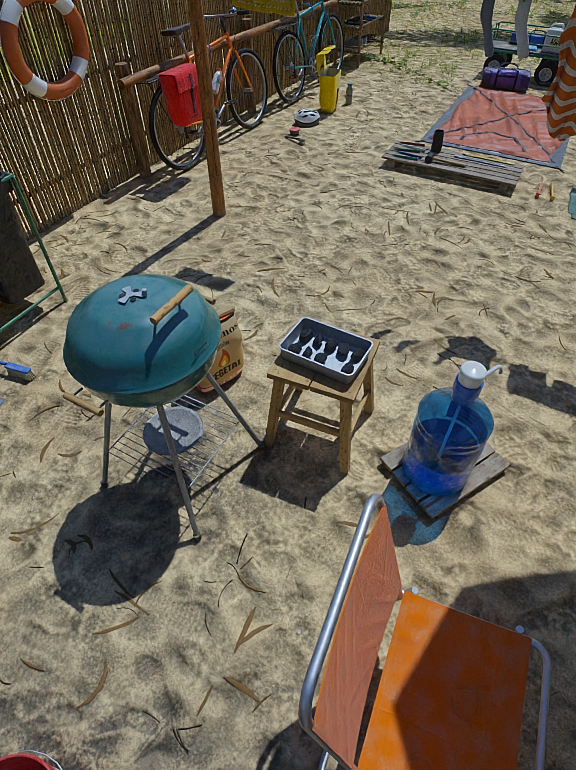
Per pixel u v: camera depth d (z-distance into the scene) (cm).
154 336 128.5
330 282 287.8
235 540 179.4
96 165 357.3
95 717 140.7
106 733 137.8
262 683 146.9
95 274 298.6
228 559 174.4
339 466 195.8
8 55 263.6
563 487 191.4
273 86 527.5
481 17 197.1
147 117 384.7
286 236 324.3
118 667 150.3
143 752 134.7
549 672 120.0
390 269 296.1
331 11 579.6
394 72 592.5
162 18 360.1
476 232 324.8
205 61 271.3
